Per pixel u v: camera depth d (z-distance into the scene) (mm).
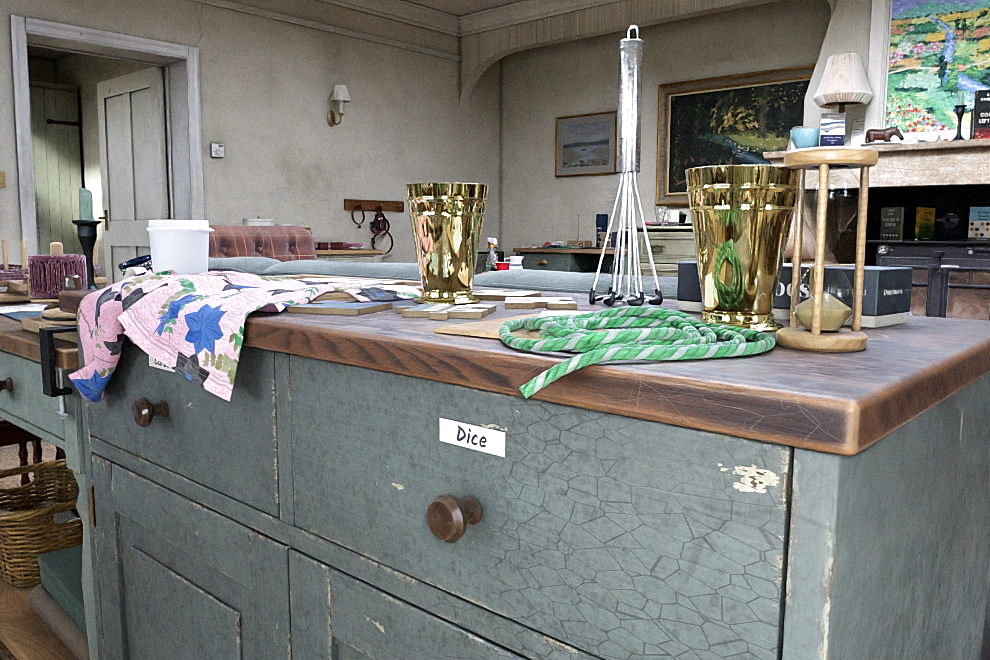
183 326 702
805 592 379
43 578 1469
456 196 772
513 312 724
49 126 6261
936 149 3879
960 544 589
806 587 378
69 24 4423
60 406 1053
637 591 445
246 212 5349
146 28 4745
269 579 714
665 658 436
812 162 480
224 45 5127
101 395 894
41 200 6266
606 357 435
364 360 567
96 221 1697
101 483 965
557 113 6710
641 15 5498
